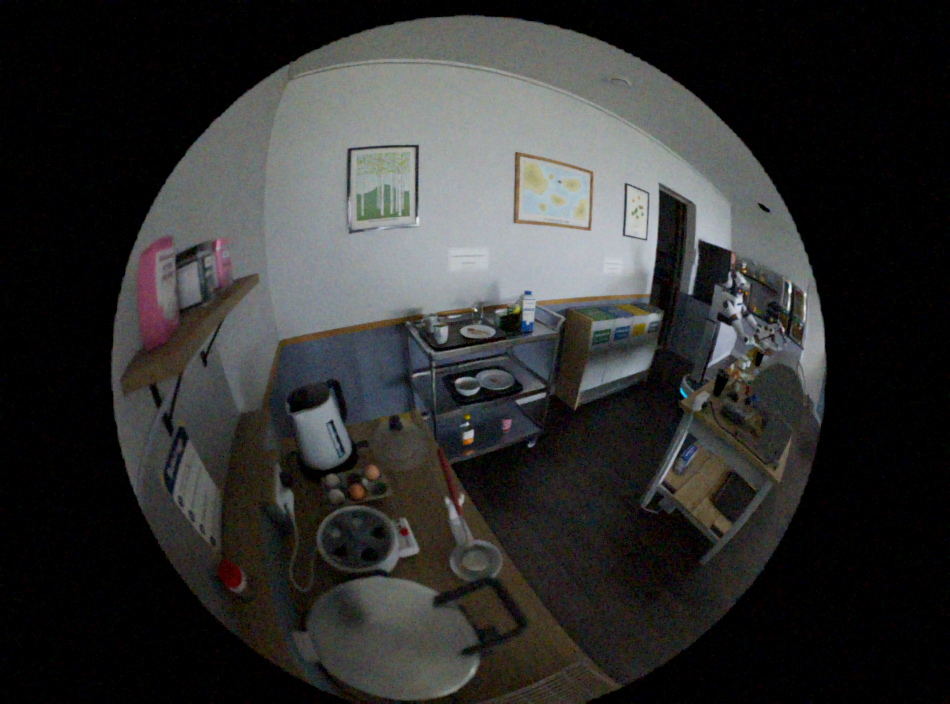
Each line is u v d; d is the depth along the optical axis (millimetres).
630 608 964
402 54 885
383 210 1497
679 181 2326
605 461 1976
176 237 327
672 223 4006
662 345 3822
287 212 1268
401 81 1095
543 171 1748
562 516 1593
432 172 1505
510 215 1830
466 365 2128
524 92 1386
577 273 2272
